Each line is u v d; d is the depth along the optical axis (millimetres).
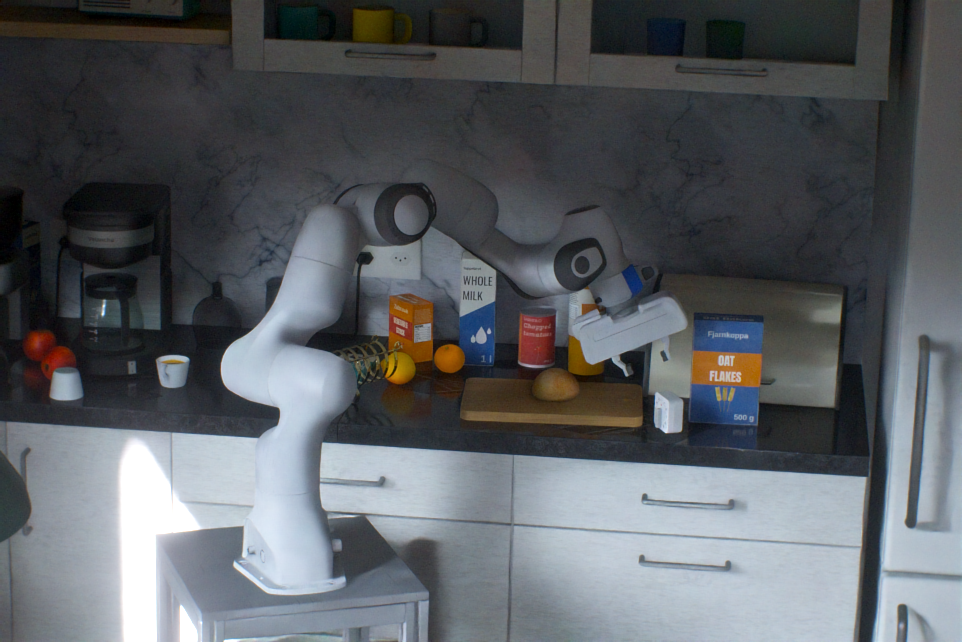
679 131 4932
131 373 4774
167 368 4711
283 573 4095
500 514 4590
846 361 5012
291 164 5053
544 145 4975
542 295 4465
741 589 4569
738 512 4530
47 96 5081
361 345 4694
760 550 4544
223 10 5000
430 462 4581
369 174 5037
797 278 4980
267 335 4120
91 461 4668
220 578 4143
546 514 4579
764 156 4923
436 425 4544
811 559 4536
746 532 4538
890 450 4419
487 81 4955
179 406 4616
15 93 5088
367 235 4182
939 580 4408
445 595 4647
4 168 5134
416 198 4137
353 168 5038
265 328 4121
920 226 4236
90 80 5060
